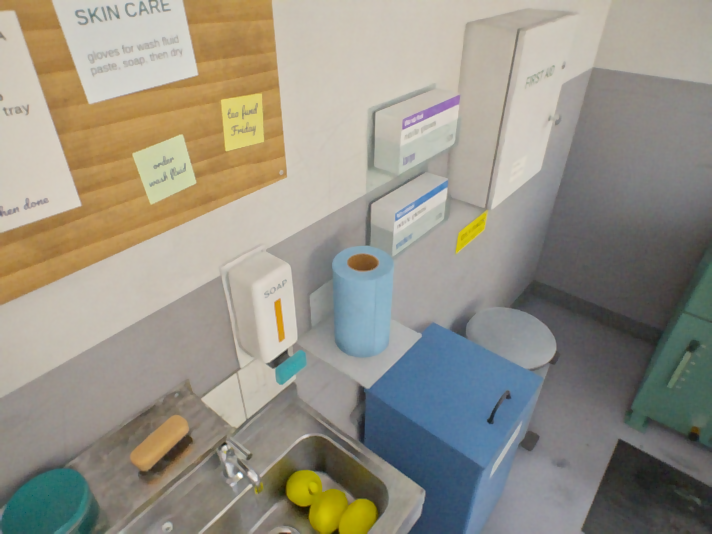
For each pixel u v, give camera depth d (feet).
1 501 2.136
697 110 6.284
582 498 5.899
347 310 3.098
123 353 2.351
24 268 1.797
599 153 7.313
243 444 3.384
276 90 2.423
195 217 2.326
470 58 3.788
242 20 2.123
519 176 4.560
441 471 4.317
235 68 2.187
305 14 2.443
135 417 2.543
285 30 2.382
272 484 3.326
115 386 2.388
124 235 2.067
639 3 6.175
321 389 4.101
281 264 2.663
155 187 2.094
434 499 4.620
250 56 2.226
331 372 4.127
